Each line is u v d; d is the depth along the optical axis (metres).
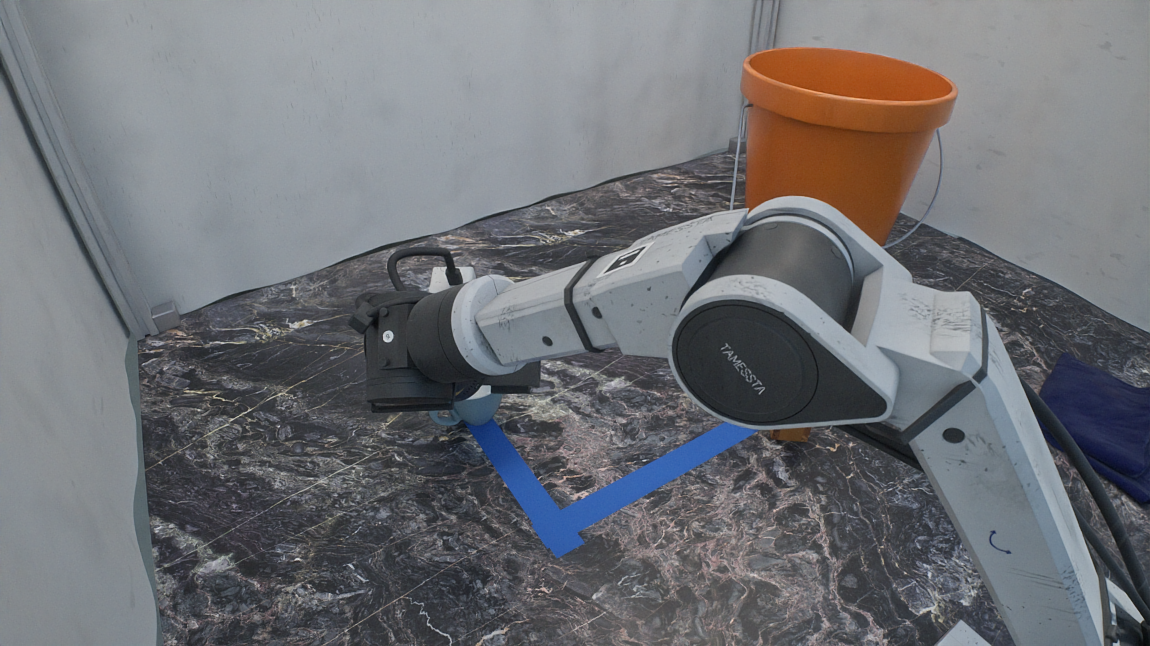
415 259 0.898
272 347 0.736
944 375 0.203
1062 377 0.640
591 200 1.046
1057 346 0.709
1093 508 0.516
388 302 0.380
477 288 0.335
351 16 0.737
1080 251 0.781
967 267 0.860
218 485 0.564
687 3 0.991
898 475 0.562
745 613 0.459
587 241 0.931
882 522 0.520
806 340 0.202
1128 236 0.714
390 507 0.546
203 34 0.649
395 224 0.926
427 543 0.516
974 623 0.439
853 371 0.200
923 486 0.550
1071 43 0.696
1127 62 0.652
